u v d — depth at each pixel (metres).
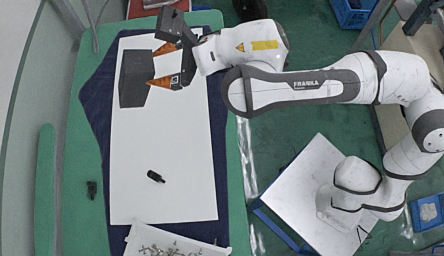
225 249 0.829
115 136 1.018
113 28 1.214
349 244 0.973
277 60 0.543
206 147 1.001
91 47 1.177
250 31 0.520
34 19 0.884
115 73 1.119
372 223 0.999
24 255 0.710
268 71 0.491
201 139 1.012
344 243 0.976
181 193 0.943
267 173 1.870
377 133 1.929
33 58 0.896
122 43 1.176
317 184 1.065
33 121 0.892
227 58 0.559
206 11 1.238
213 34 0.559
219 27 1.200
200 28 1.197
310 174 1.080
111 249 0.869
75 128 1.033
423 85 0.421
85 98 1.079
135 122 1.038
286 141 1.949
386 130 1.827
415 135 0.456
